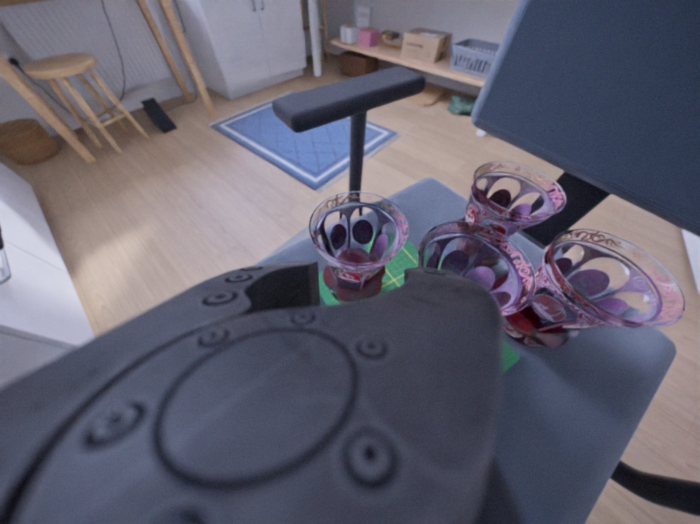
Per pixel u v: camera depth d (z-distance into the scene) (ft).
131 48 5.269
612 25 0.790
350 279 0.891
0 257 2.160
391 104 6.284
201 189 4.221
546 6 0.892
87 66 3.934
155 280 3.124
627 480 0.869
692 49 0.693
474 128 5.528
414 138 5.256
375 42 6.748
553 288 0.719
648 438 2.145
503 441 0.786
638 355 0.945
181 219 3.783
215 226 3.693
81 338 2.289
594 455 0.764
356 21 7.389
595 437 0.791
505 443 0.783
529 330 0.891
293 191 4.187
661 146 0.825
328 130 5.427
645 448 2.103
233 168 4.592
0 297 1.847
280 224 3.719
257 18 5.700
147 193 4.158
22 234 2.722
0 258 2.151
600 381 0.890
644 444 2.120
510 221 0.871
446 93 6.718
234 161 4.731
